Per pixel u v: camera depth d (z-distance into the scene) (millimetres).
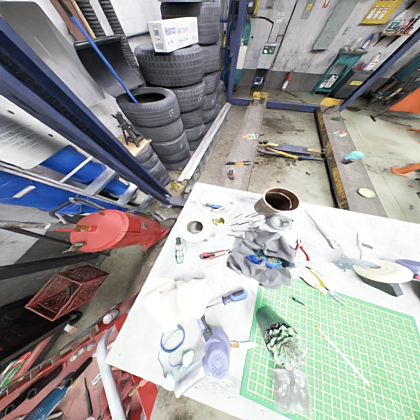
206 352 312
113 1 912
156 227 1123
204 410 786
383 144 2264
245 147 1950
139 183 895
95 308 1047
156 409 788
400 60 2726
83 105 442
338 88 3148
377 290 420
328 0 2280
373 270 363
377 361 335
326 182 1784
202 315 349
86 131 514
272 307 394
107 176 872
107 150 669
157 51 937
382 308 393
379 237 515
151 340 358
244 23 2010
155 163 1293
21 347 666
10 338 694
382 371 326
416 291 419
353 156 1700
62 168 720
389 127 2572
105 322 831
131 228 752
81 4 706
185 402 802
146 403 397
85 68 770
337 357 339
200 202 605
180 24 925
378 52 2692
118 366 332
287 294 412
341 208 1460
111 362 336
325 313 387
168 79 1120
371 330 367
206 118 2088
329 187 1736
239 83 3788
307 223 548
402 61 2732
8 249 826
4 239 796
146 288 421
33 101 339
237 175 1634
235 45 2160
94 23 773
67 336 959
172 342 356
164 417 773
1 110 466
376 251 486
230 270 451
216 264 462
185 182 1781
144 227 906
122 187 1148
